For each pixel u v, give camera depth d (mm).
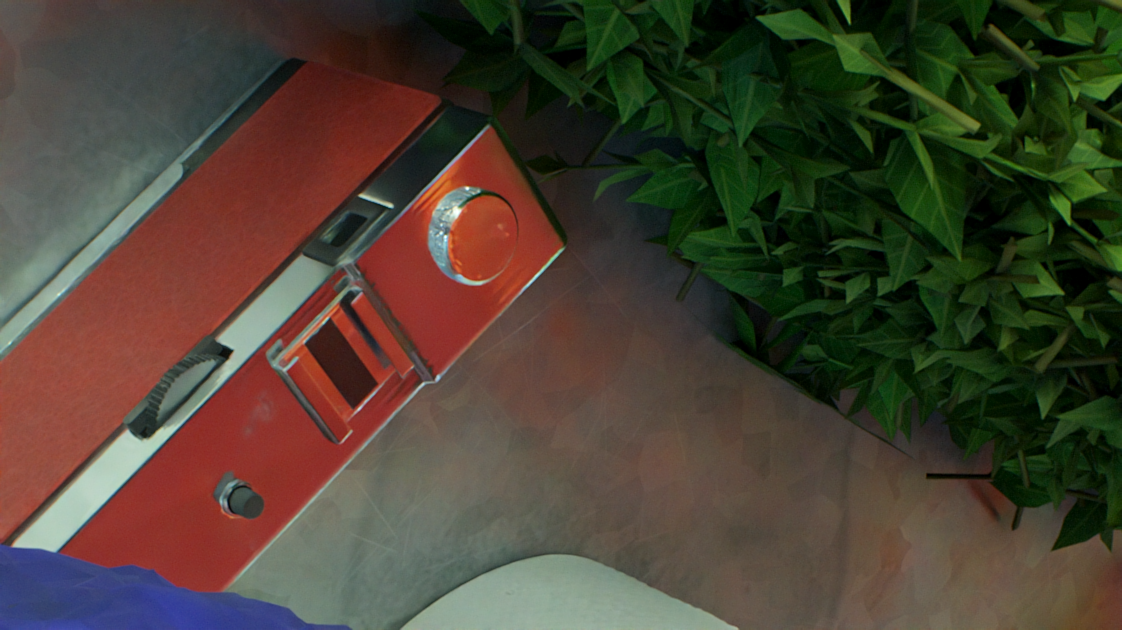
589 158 447
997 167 376
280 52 437
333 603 489
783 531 568
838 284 462
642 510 536
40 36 406
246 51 432
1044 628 648
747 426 548
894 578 600
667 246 514
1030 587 638
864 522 586
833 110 370
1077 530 623
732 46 370
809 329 541
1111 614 666
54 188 417
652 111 454
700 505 547
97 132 419
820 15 352
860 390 541
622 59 401
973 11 361
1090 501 622
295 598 482
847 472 575
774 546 568
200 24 425
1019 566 632
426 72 459
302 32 438
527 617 492
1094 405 437
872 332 489
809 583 580
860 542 587
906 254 420
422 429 488
